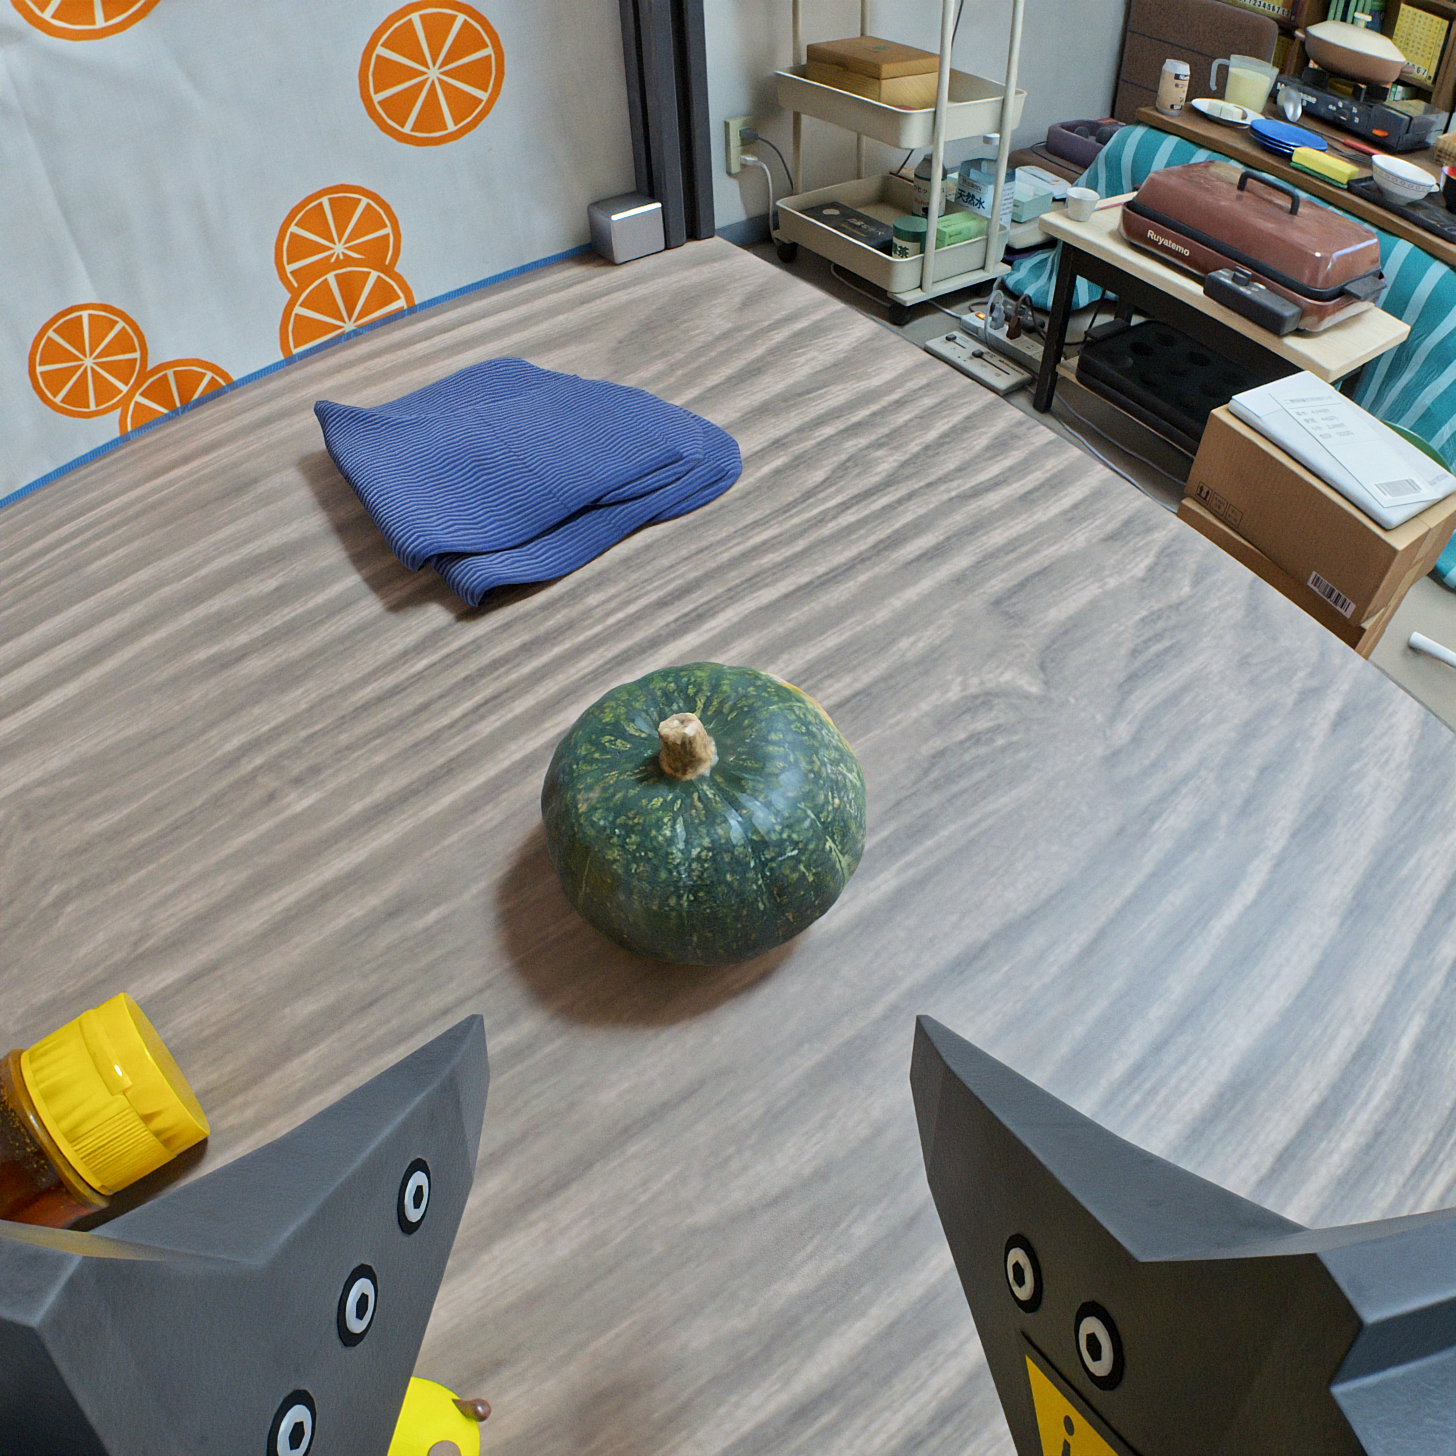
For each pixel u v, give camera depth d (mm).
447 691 277
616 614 293
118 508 348
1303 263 1030
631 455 323
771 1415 158
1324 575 932
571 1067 206
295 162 346
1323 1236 56
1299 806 240
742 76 1737
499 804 251
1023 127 2250
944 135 1489
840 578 300
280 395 392
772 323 405
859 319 405
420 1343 89
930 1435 154
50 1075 162
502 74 372
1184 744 255
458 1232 182
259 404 388
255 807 253
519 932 228
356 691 278
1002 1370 86
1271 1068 196
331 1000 216
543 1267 178
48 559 331
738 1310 172
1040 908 226
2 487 353
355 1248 77
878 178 1936
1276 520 962
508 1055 208
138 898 234
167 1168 188
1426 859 227
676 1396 161
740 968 220
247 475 354
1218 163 1209
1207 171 1180
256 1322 60
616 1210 186
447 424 331
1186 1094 194
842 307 413
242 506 341
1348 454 899
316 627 296
